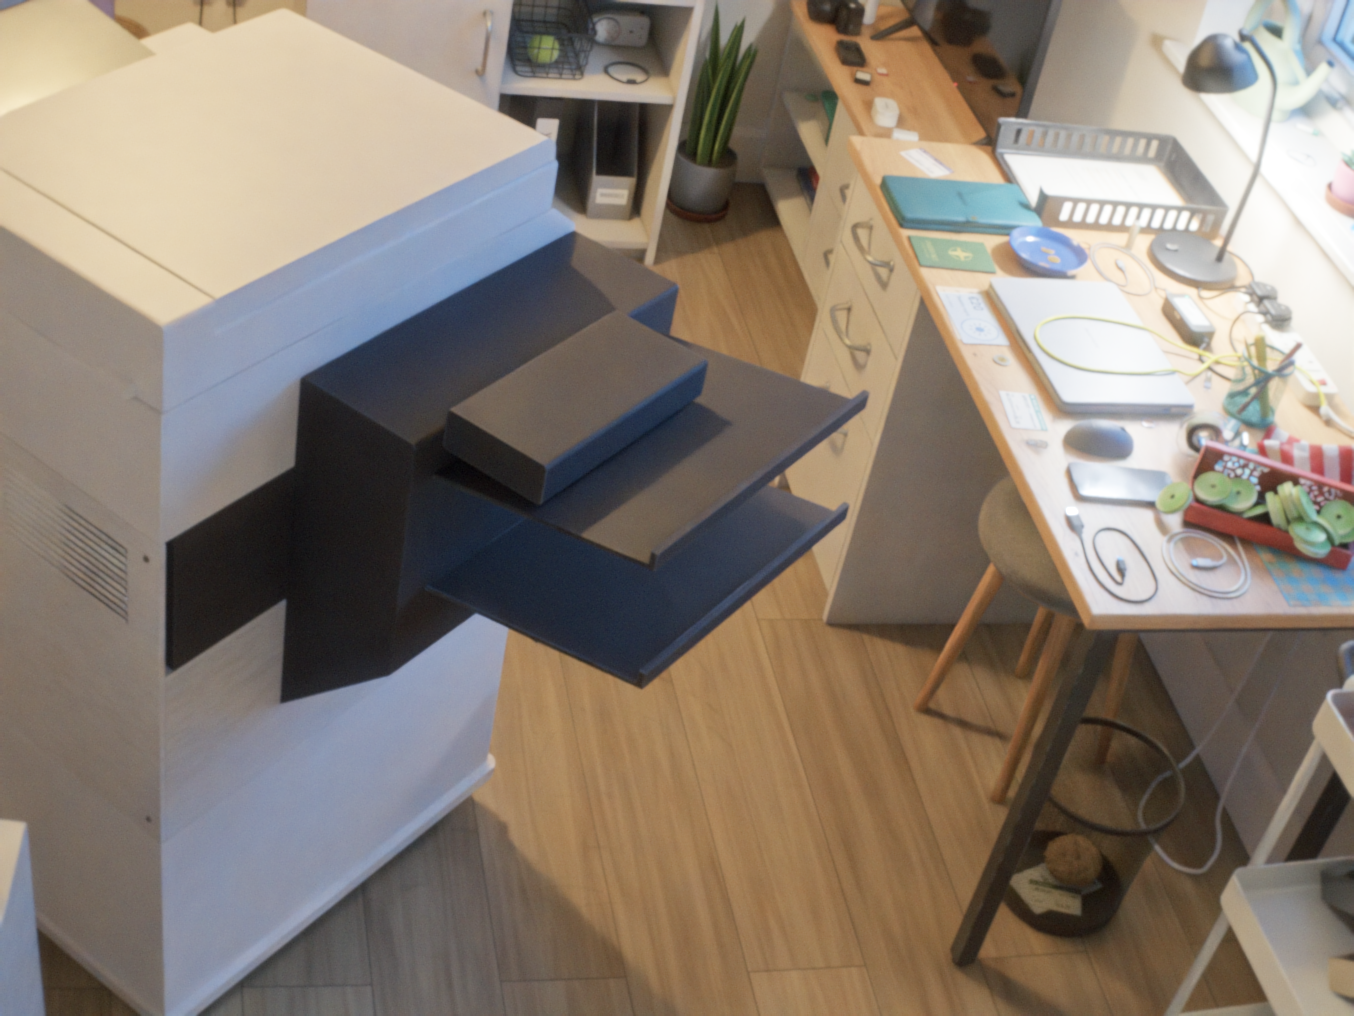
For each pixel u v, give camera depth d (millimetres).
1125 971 2908
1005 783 3127
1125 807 3191
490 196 2154
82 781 2281
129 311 1813
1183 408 2768
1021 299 2909
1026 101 3638
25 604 2176
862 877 2976
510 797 2984
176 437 1888
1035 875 2892
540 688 3183
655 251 4319
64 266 1846
